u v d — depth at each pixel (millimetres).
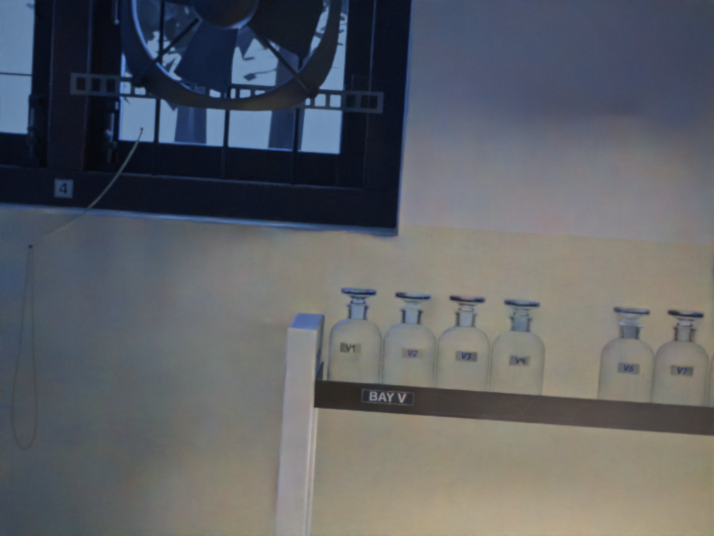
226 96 2611
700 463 2519
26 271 2527
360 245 2508
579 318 2504
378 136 2588
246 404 2544
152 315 2536
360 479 2548
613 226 2486
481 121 2478
